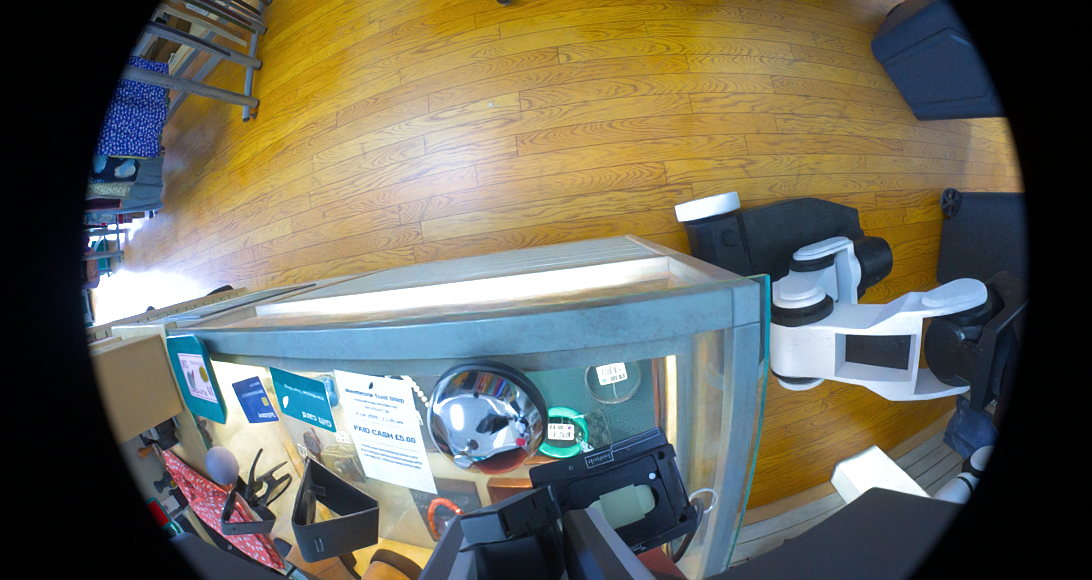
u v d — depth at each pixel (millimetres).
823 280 693
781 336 536
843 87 944
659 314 223
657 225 1102
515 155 1119
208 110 1253
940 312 270
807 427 1126
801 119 994
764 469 1167
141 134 614
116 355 196
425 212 1172
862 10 853
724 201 882
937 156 892
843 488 1004
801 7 914
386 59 1118
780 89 990
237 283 1334
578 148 1097
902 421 1063
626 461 100
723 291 217
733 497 235
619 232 1117
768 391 1127
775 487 1173
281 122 1197
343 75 1142
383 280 700
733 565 907
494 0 1052
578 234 1131
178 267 1425
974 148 821
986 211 604
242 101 1082
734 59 997
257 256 1292
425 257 1191
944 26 409
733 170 1052
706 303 219
